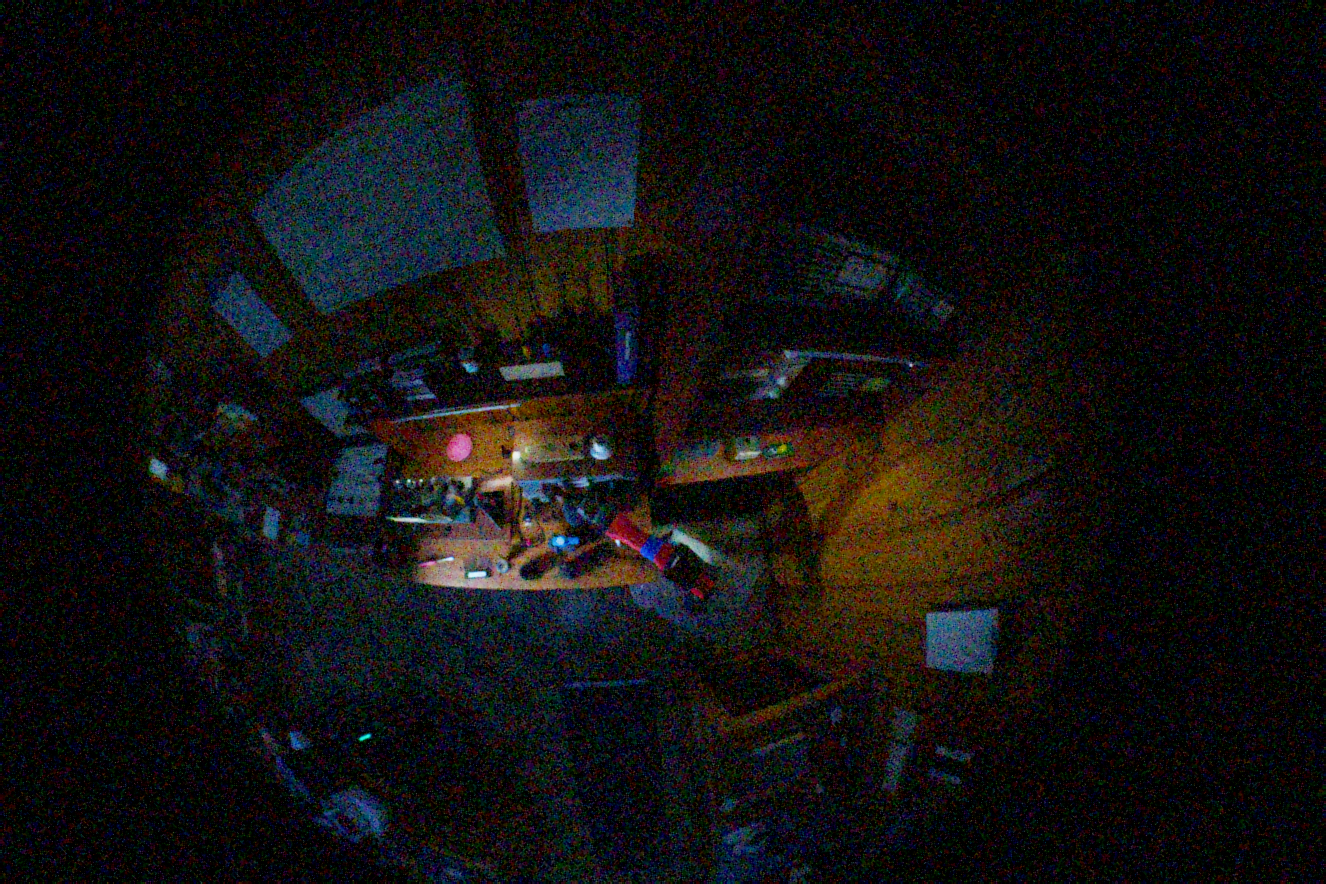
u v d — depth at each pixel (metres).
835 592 0.965
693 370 0.454
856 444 0.892
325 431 0.908
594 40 0.149
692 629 0.888
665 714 1.239
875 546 0.770
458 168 0.321
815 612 1.085
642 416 0.935
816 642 1.028
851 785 0.342
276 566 1.346
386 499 0.793
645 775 1.018
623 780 0.998
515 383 0.732
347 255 0.382
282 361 0.553
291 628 1.119
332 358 0.643
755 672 1.126
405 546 0.932
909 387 0.579
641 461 1.105
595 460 0.909
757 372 0.586
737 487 1.418
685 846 0.614
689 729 1.079
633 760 1.079
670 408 0.660
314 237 0.295
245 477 0.710
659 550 0.641
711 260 0.311
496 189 0.385
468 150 0.295
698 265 0.358
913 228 0.367
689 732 1.070
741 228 0.223
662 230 0.518
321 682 0.973
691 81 0.189
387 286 0.503
